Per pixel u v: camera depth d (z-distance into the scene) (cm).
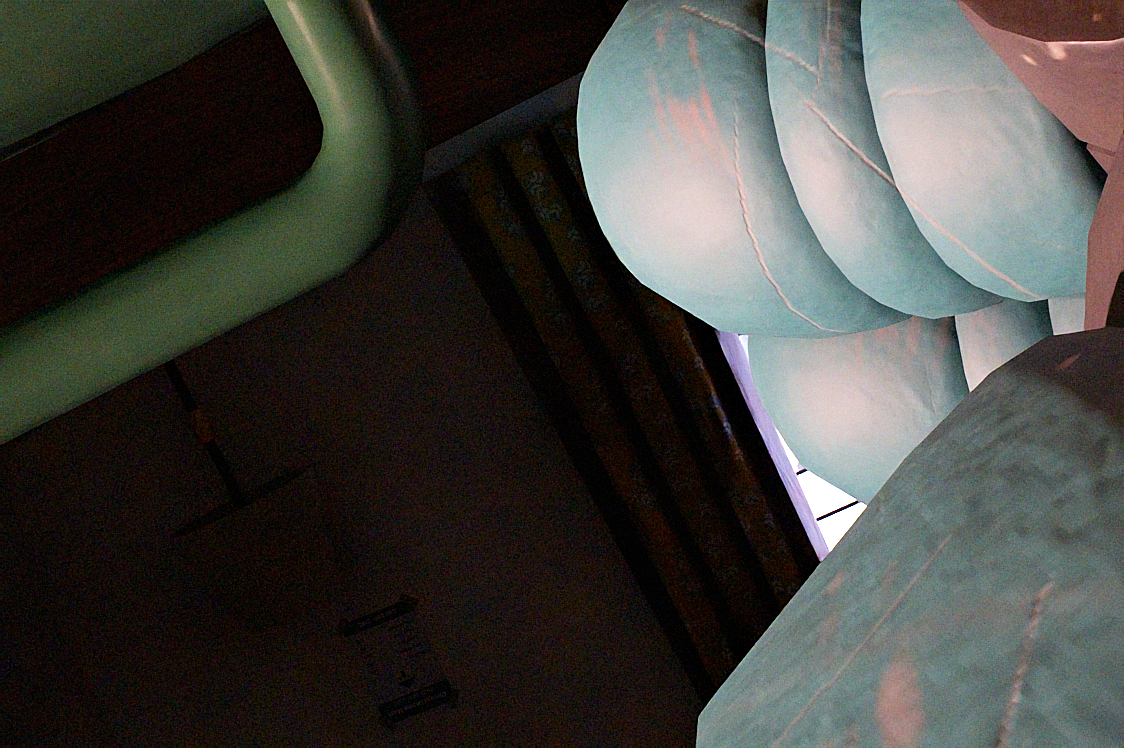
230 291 31.1
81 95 31.2
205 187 87.2
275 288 31.3
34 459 516.7
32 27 25.7
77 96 31.0
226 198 87.2
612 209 7.7
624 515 495.1
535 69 83.7
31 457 516.8
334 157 31.1
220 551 477.5
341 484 505.2
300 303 499.7
